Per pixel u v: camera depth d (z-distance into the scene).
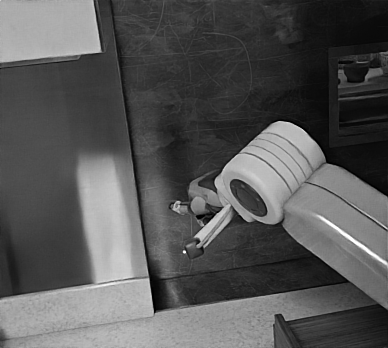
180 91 0.932
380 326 0.833
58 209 0.852
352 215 0.339
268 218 0.379
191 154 0.973
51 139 0.813
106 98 0.804
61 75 0.784
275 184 0.358
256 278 1.024
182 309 0.947
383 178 1.045
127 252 0.894
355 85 3.030
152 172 0.974
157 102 0.932
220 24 0.903
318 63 0.950
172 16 0.888
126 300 0.914
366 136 1.008
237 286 1.003
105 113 0.812
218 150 0.978
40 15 0.452
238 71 0.934
